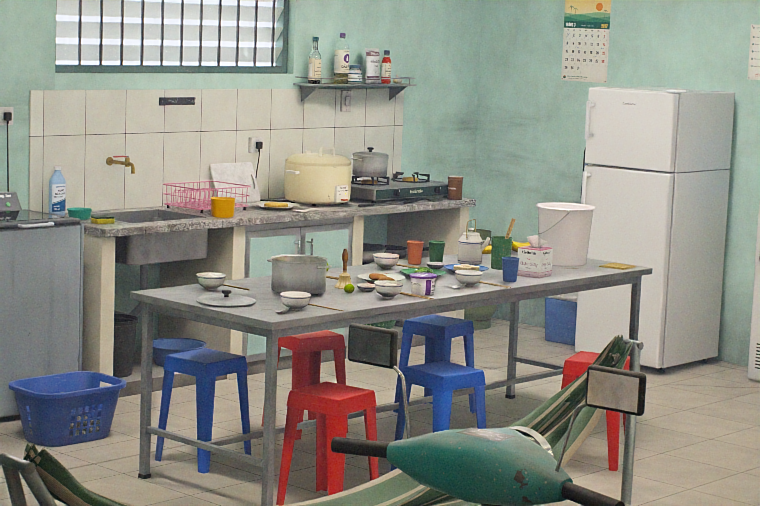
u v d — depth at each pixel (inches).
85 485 258.79
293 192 357.30
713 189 364.05
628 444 201.78
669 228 353.33
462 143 414.73
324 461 260.10
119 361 321.11
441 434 132.20
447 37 405.98
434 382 265.61
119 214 333.97
